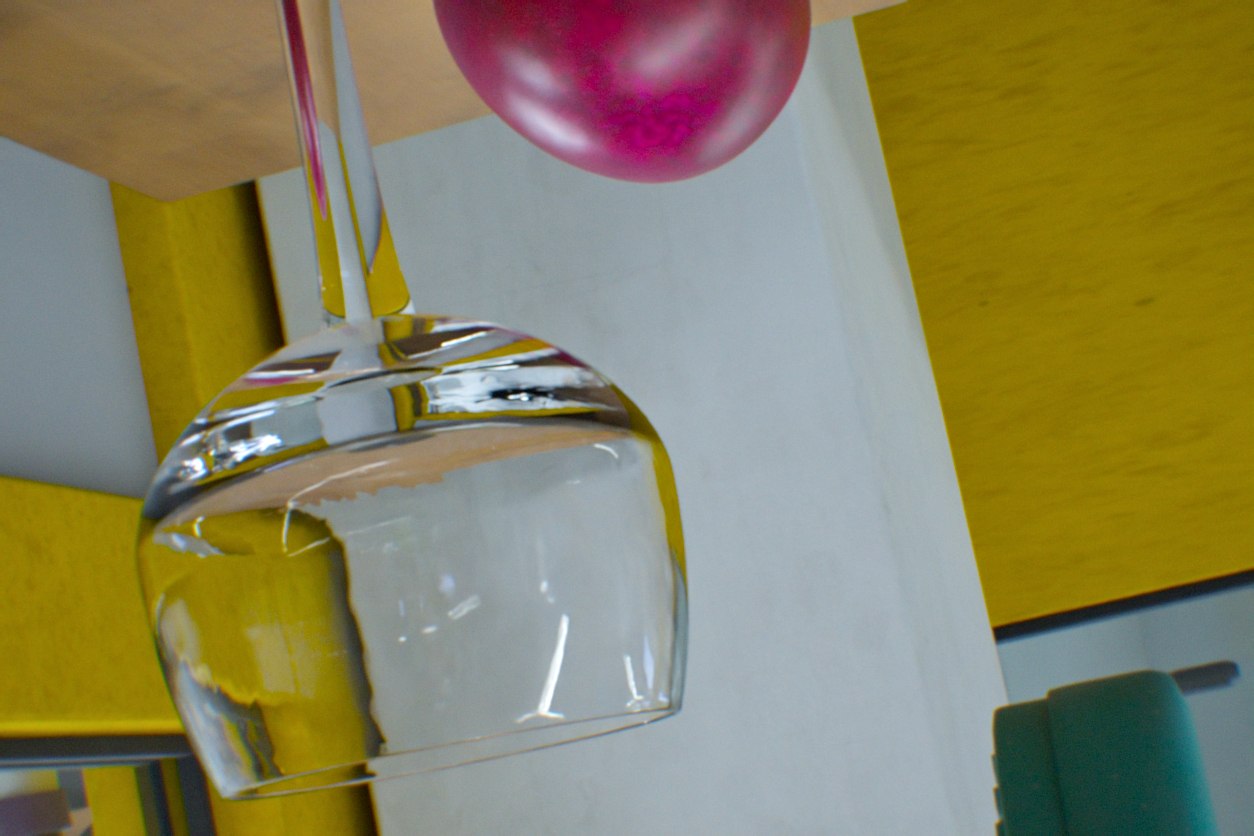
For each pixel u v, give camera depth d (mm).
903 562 1005
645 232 1032
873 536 997
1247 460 1292
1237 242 1302
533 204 1046
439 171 1057
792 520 1006
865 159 1170
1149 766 144
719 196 1026
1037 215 1339
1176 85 1318
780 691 1000
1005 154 1347
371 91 727
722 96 536
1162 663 4827
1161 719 147
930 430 1161
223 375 1033
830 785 992
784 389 1012
